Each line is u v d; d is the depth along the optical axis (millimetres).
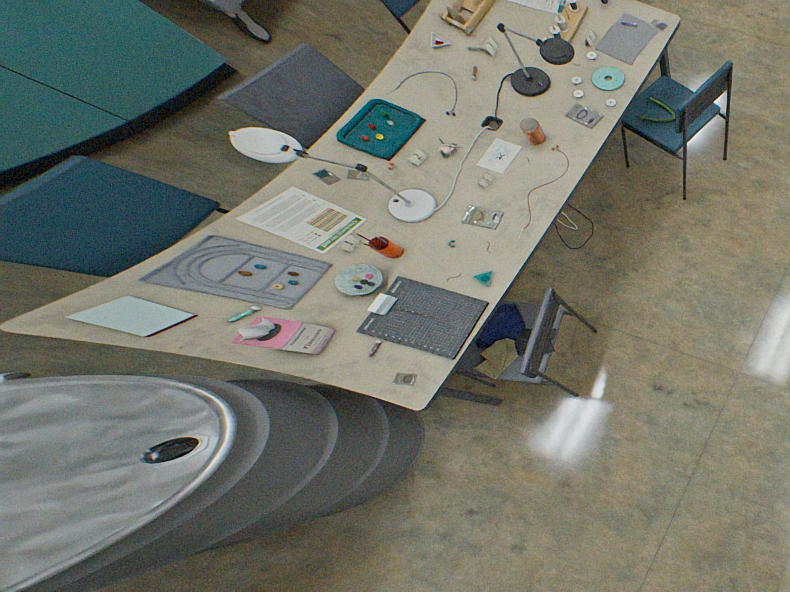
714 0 3490
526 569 2311
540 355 1953
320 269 1989
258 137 1850
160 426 1713
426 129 2220
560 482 2433
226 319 1923
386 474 2306
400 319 1918
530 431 2510
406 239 2044
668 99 2643
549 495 2413
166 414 1724
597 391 2582
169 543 1753
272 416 1802
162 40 2908
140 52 2877
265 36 3182
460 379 2592
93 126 2849
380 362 1875
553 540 2349
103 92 2842
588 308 2734
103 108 2851
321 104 2279
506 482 2429
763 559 2338
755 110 3203
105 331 1907
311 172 2129
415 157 2137
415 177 2141
